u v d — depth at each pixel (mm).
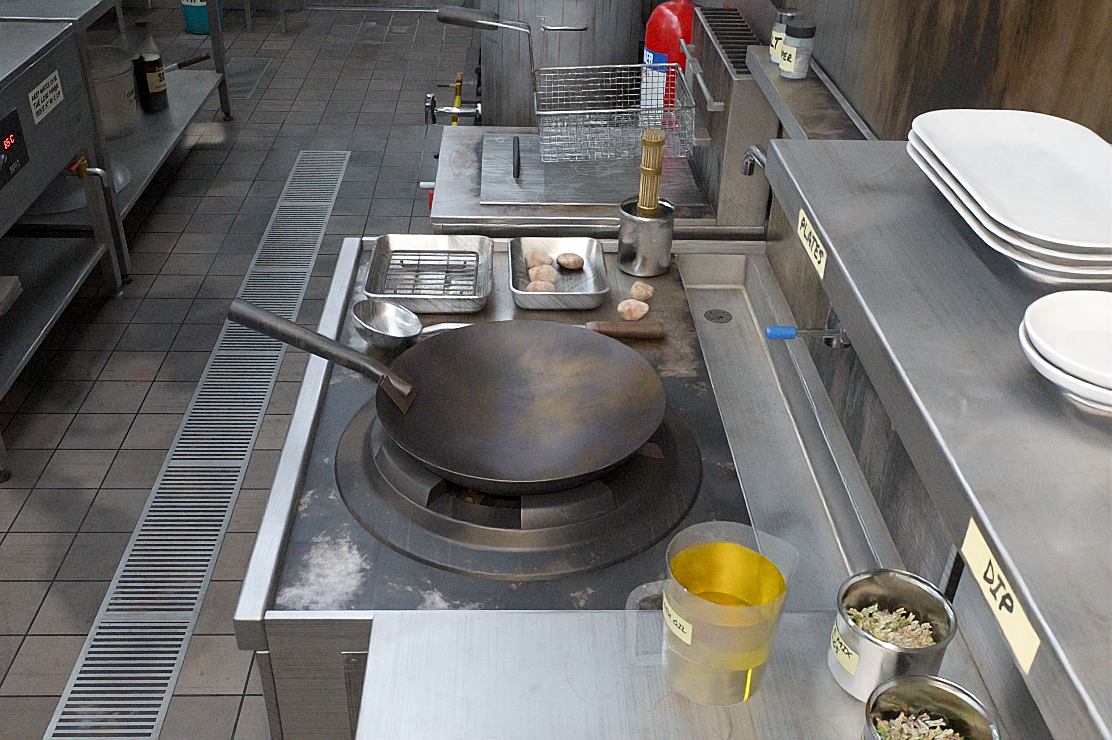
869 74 1405
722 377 1673
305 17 5867
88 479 2503
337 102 4727
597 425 1412
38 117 2615
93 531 2354
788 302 1734
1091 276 614
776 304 1739
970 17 1100
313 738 1213
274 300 3231
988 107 1057
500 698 993
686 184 2006
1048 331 546
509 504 1481
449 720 971
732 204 1873
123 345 2999
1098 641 394
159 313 3152
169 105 4058
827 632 1072
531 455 1399
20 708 1951
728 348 1746
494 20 1899
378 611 1122
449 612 1084
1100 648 391
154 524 2377
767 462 1493
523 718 975
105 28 5595
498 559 1208
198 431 2670
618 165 2076
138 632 2111
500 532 1215
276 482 1296
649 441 1325
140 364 2920
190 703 1970
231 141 4308
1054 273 616
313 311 3184
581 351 1471
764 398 1626
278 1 5960
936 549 1137
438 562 1206
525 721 972
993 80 1047
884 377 568
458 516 1230
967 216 655
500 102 3019
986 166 717
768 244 1870
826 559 1331
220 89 4430
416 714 975
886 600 1047
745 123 1794
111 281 3182
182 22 5725
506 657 1035
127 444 2619
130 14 5830
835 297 653
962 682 1023
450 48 5449
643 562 1223
